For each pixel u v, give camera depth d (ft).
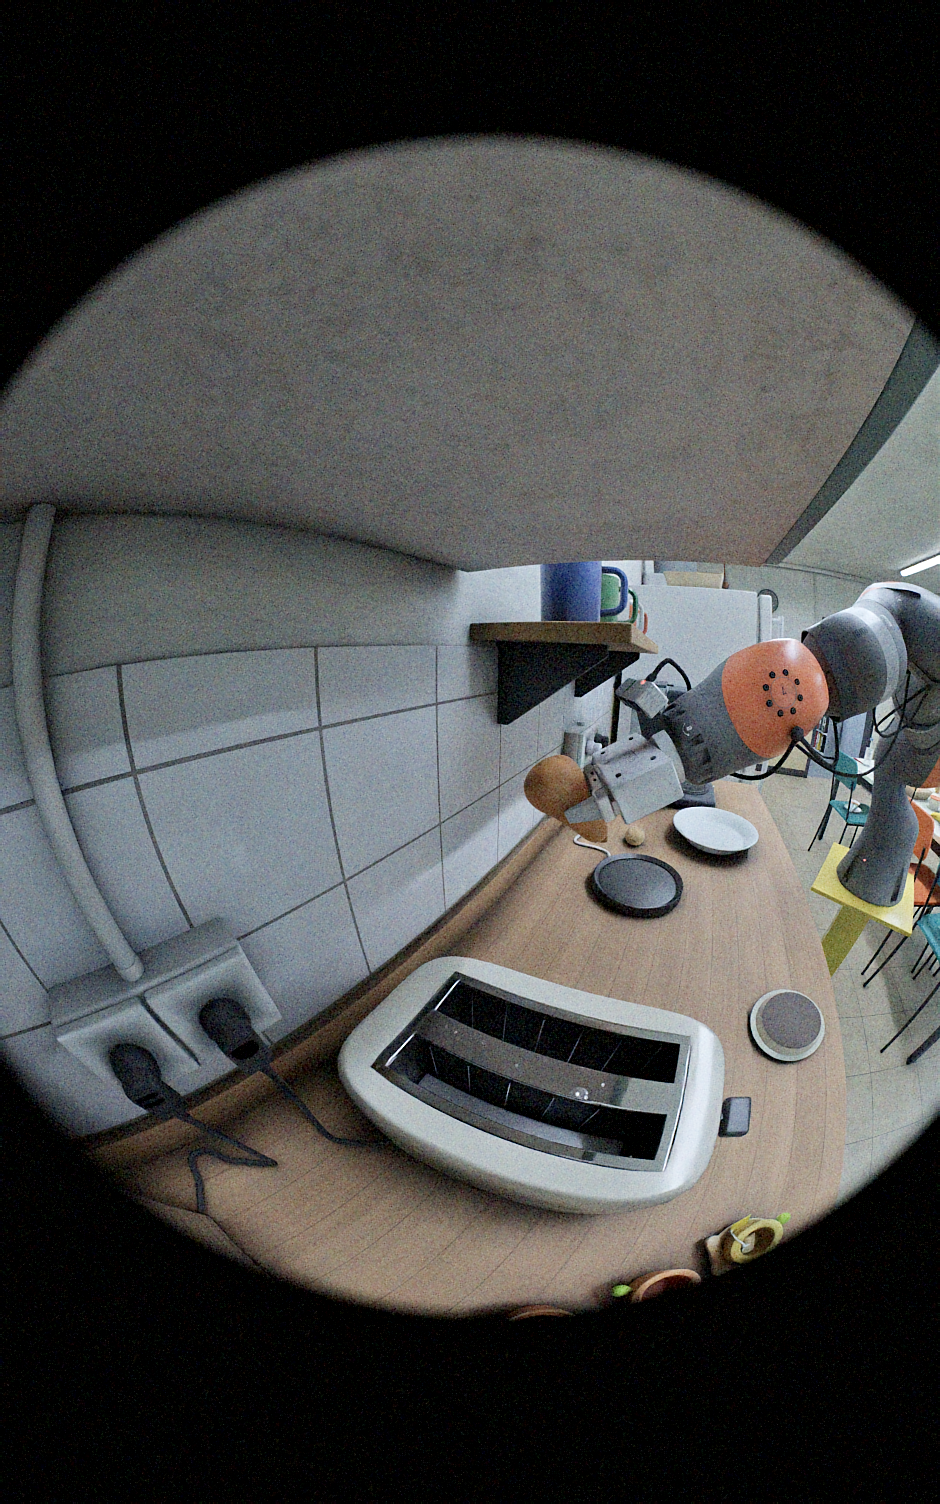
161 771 0.474
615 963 1.312
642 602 3.909
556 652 1.441
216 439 0.243
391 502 0.581
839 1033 0.476
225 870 0.603
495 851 1.829
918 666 0.708
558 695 2.386
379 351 0.182
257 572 0.616
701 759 0.964
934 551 2.894
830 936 1.605
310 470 0.403
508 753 1.808
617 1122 0.337
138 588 0.384
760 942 1.211
